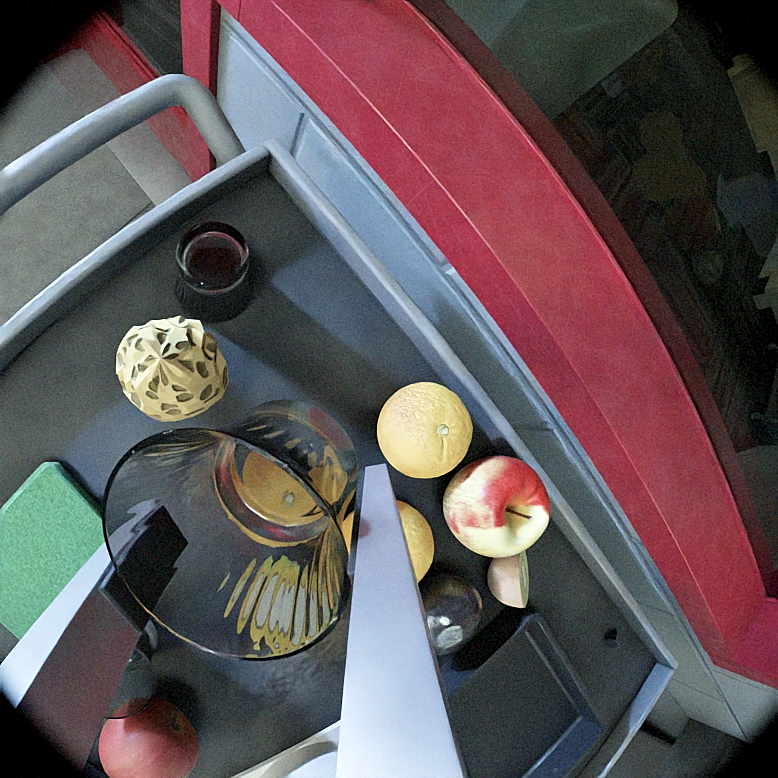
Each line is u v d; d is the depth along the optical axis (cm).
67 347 23.5
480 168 30.7
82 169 90.6
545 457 49.4
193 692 24.9
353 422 31.3
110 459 24.3
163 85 22.5
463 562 34.3
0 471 21.1
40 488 20.9
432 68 29.7
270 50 29.0
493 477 27.9
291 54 28.0
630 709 42.7
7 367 21.7
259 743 26.2
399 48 28.6
